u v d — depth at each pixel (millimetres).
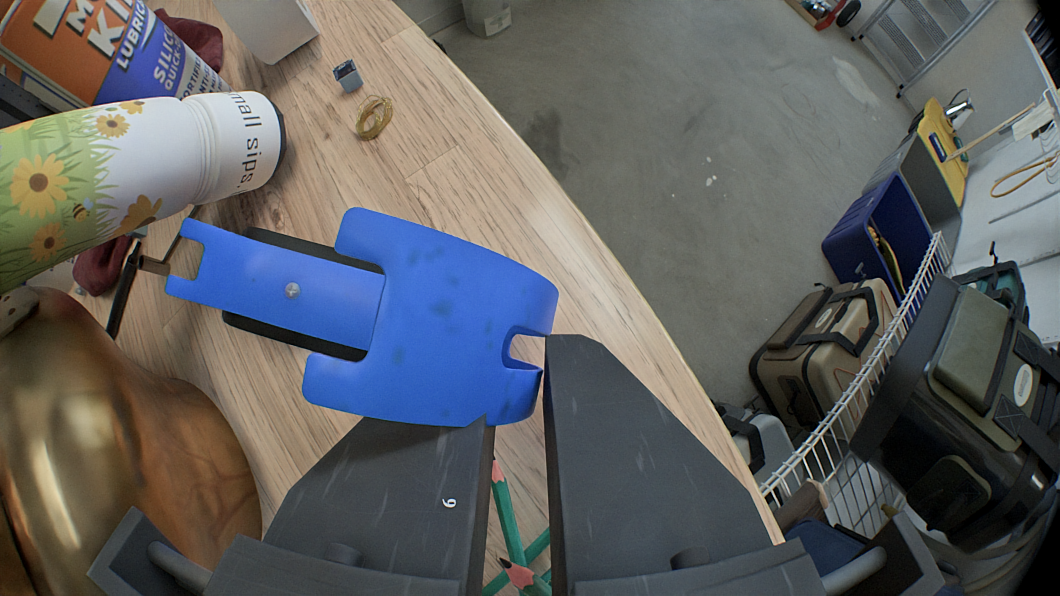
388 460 62
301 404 182
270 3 157
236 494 153
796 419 743
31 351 56
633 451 62
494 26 1218
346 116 213
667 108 1163
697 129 1139
